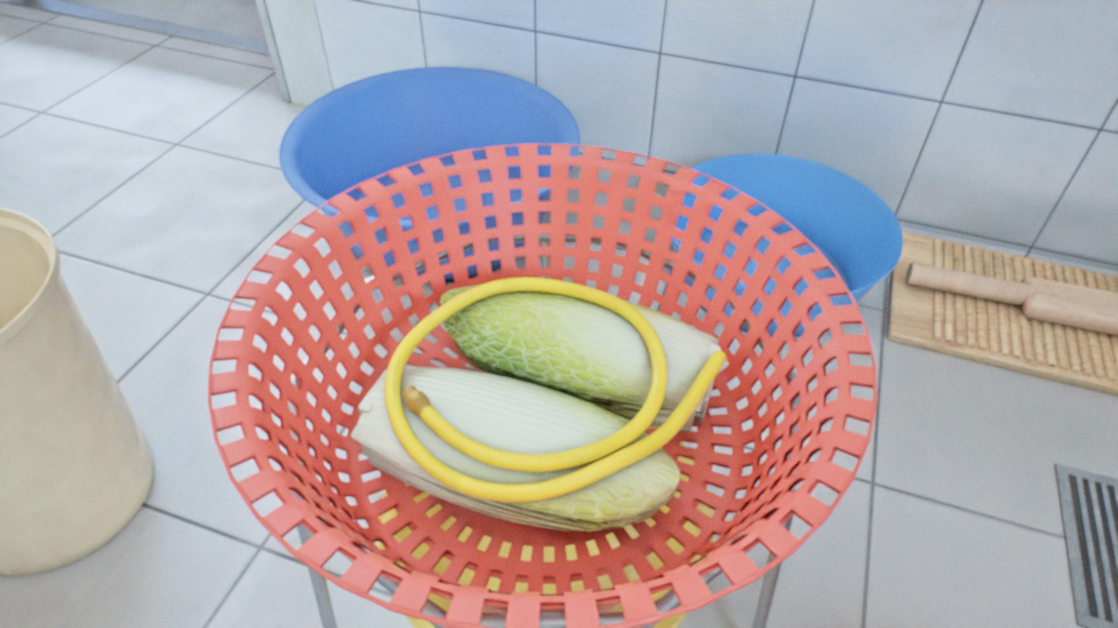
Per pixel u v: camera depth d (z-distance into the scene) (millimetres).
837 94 1070
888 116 1067
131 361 952
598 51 1148
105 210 1173
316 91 1386
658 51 1116
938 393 944
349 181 1183
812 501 436
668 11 1071
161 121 1364
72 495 707
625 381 590
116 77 1477
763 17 1033
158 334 986
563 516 527
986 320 1018
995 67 979
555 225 717
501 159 688
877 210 1052
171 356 959
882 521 813
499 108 1214
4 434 620
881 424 907
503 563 537
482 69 1237
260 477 439
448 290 660
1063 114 989
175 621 719
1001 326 1005
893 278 1077
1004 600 753
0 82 1452
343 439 603
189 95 1433
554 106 1140
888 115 1066
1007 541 799
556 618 457
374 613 729
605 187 694
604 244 718
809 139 1130
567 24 1135
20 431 630
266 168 1265
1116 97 955
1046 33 933
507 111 1208
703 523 564
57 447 669
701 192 661
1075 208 1067
